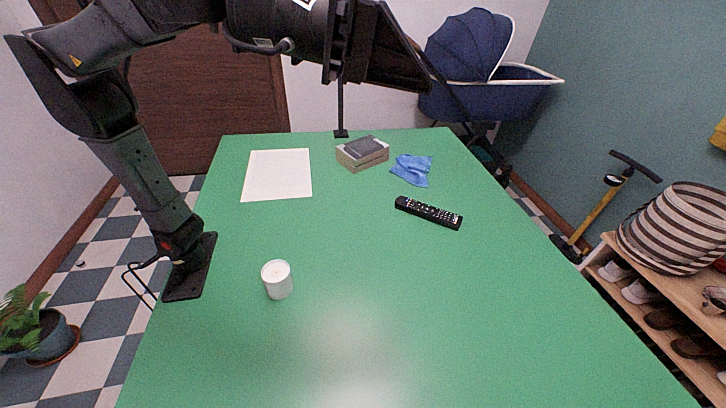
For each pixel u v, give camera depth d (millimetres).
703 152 1169
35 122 1393
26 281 1276
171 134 1861
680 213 975
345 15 240
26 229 1301
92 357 1131
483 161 1905
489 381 500
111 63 355
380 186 918
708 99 1140
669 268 1031
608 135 1532
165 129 1832
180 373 479
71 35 301
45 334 1060
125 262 1477
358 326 560
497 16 1407
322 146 1090
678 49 1216
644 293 1163
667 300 1213
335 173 958
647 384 513
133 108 427
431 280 654
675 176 1266
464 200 891
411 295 621
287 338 534
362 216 804
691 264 990
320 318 568
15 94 1309
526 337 565
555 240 1793
